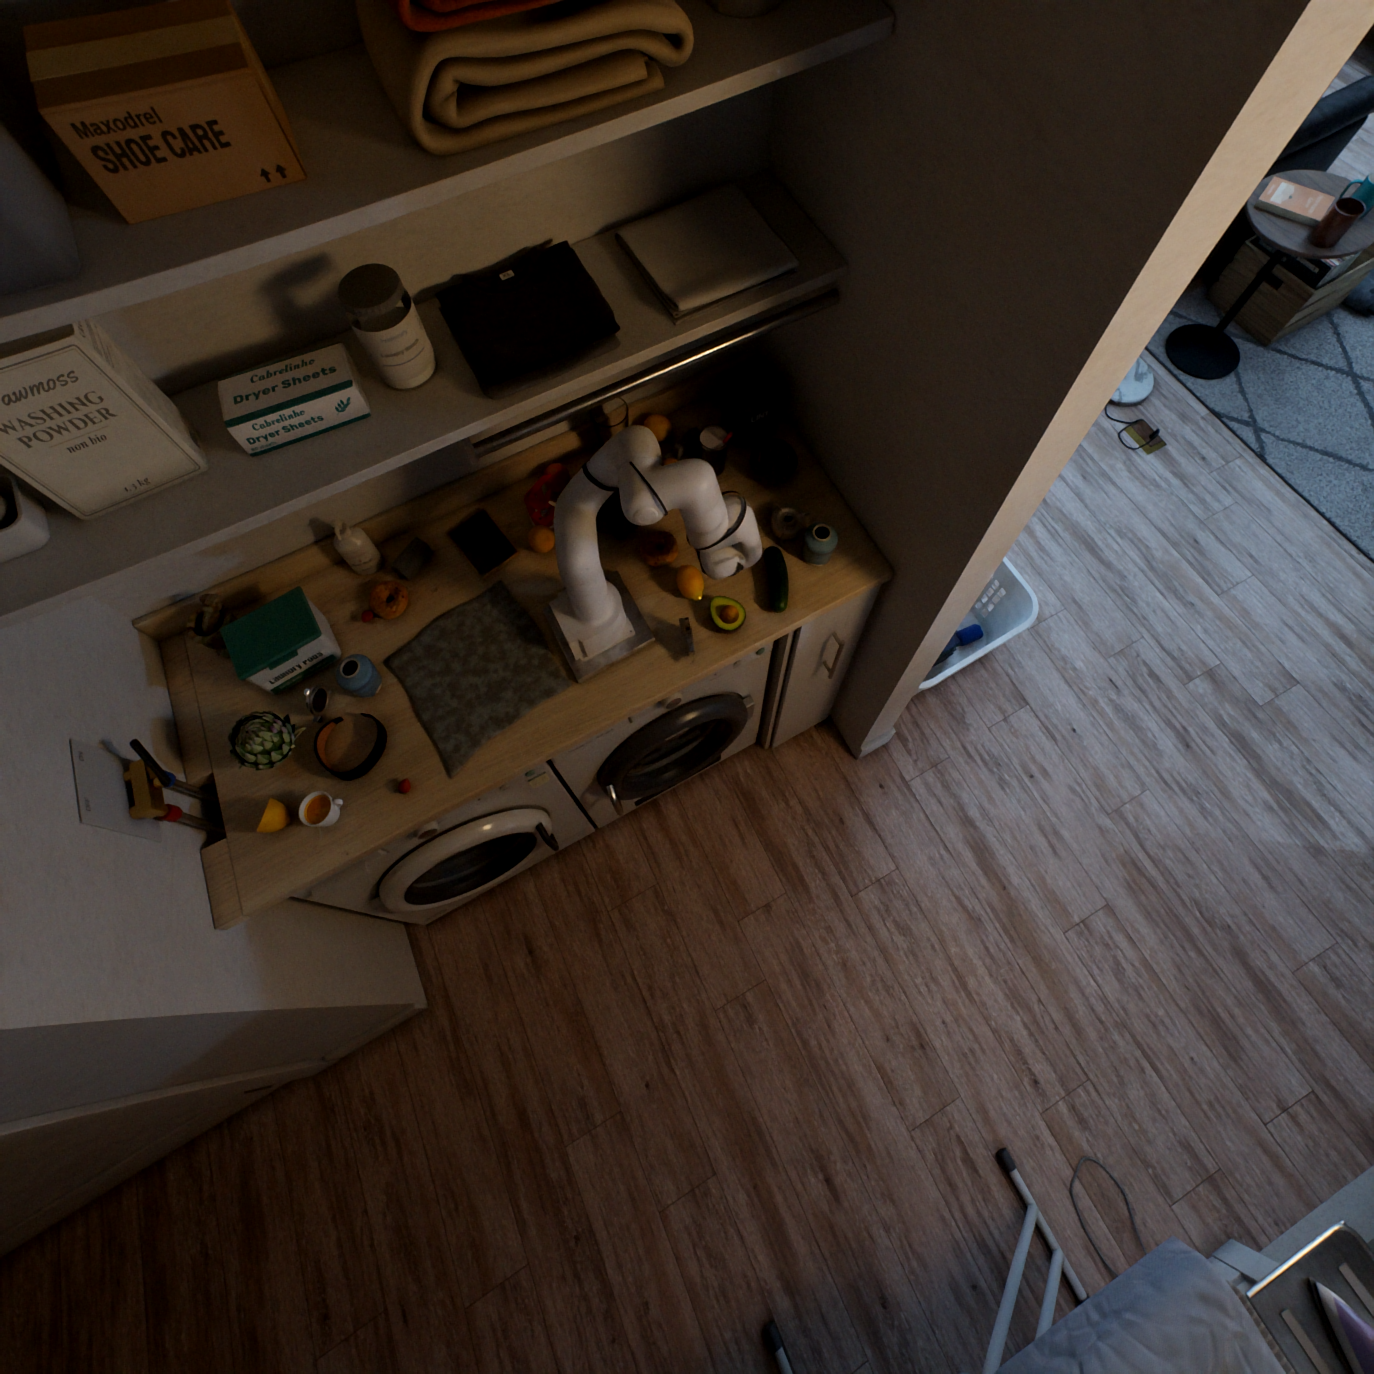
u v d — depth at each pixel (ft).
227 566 4.813
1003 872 7.160
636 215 4.251
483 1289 5.917
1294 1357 3.529
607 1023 6.675
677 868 7.232
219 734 4.690
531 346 3.713
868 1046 6.562
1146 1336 3.505
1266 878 7.103
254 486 3.511
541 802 5.778
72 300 2.440
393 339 3.454
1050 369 3.056
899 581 5.106
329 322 3.859
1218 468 9.103
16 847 3.207
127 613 4.728
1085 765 7.585
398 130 2.796
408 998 6.404
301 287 3.654
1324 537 8.662
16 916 3.068
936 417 3.921
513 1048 6.604
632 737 5.724
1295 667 7.996
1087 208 2.608
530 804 5.686
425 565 5.185
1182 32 2.148
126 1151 5.538
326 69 2.953
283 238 2.575
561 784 5.702
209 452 3.600
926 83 3.051
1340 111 8.591
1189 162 2.253
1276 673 7.970
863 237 3.855
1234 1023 6.603
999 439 3.528
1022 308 3.059
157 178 2.507
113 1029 3.384
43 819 3.402
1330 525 8.728
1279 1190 6.124
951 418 3.805
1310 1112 6.338
